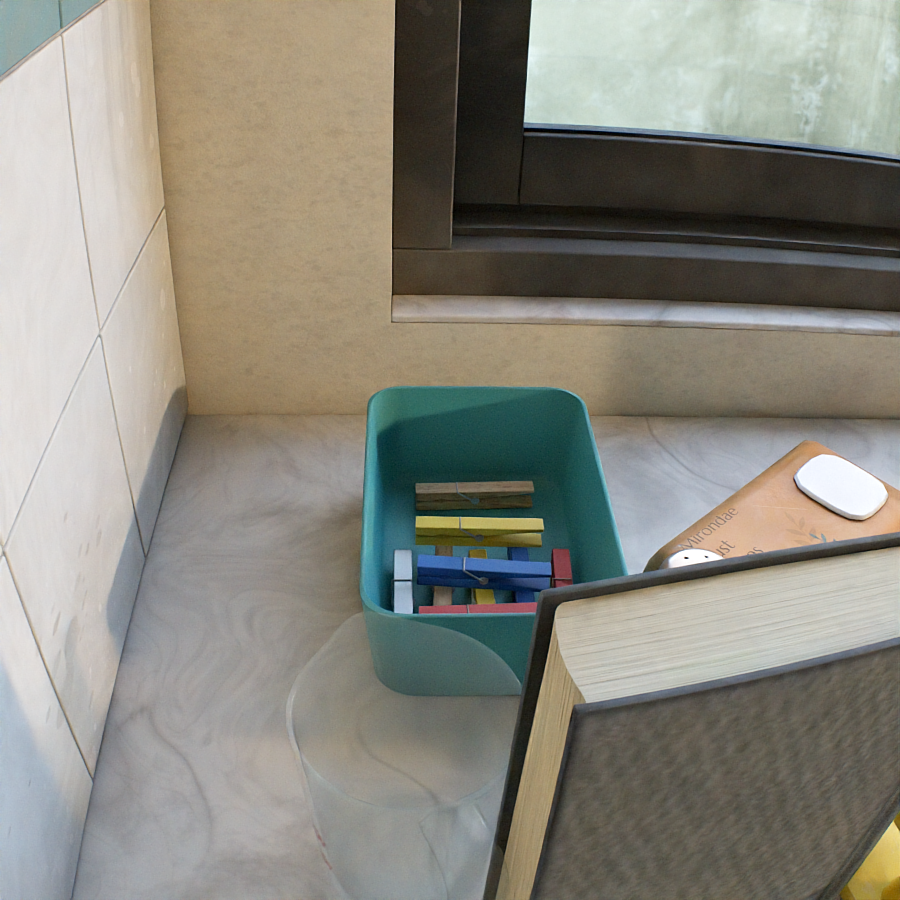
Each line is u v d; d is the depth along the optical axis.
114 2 0.444
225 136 0.572
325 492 0.625
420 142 0.613
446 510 0.612
